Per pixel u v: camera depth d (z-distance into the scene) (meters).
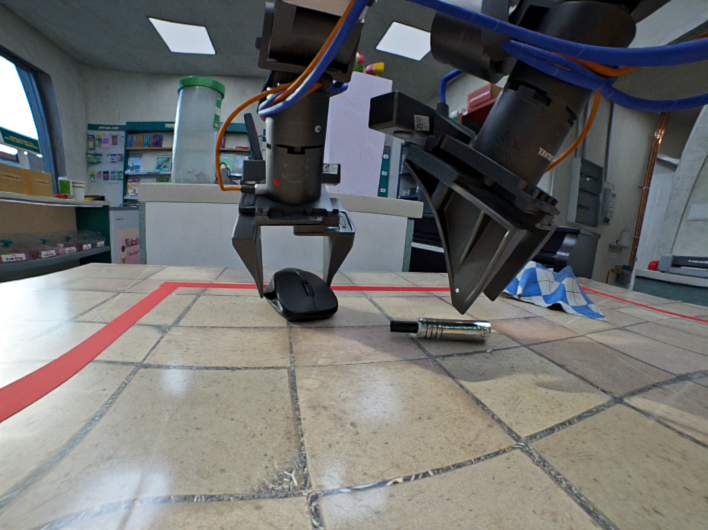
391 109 0.190
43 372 0.125
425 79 3.279
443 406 0.151
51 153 2.576
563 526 0.075
